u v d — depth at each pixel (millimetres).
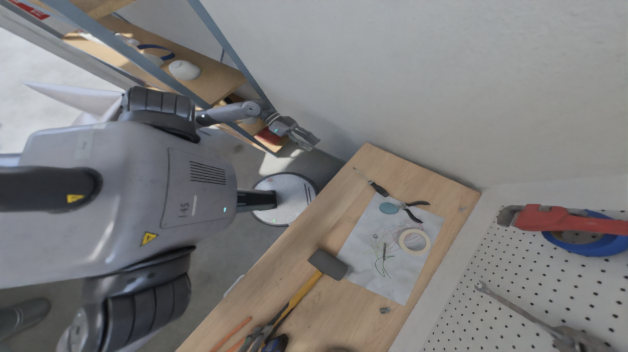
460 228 701
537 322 301
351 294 626
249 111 565
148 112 323
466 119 464
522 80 317
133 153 257
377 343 582
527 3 230
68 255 210
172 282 276
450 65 353
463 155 627
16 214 225
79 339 213
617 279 286
